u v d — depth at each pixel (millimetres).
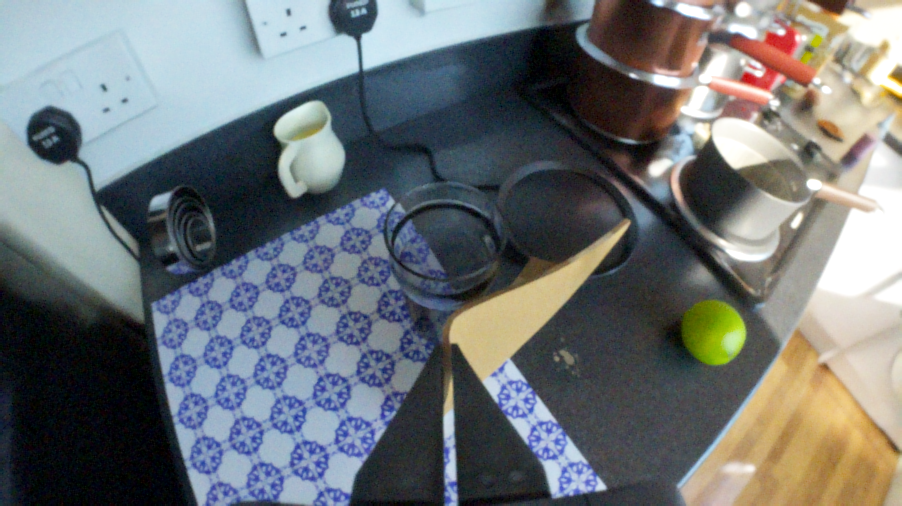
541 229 416
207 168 413
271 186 475
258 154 447
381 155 507
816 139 605
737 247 406
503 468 106
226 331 355
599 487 274
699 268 405
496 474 104
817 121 655
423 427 129
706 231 422
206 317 363
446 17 462
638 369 337
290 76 408
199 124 379
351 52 430
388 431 128
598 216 429
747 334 352
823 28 570
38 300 289
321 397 322
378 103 500
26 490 178
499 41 527
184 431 291
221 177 436
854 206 353
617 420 309
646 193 461
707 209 424
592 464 287
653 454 287
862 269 906
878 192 785
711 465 993
